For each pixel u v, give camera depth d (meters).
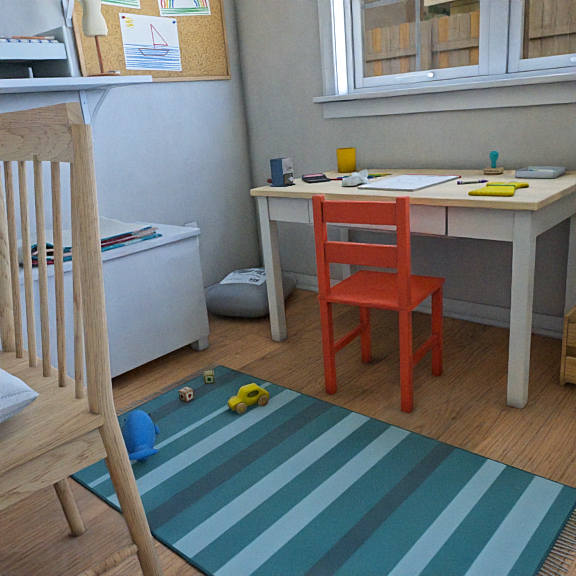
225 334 2.310
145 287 1.935
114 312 1.860
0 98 1.911
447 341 2.065
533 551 1.099
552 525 1.160
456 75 2.084
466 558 1.097
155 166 2.401
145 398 1.836
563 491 1.253
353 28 2.306
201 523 1.252
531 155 1.917
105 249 1.822
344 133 2.389
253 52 2.590
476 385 1.741
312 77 2.415
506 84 1.853
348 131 2.373
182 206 2.536
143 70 2.282
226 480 1.390
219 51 2.549
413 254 2.336
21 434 0.787
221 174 2.676
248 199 2.830
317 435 1.544
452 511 1.222
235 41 2.620
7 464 0.737
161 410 1.748
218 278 2.760
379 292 1.650
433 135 2.129
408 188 1.699
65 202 2.133
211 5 2.480
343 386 1.806
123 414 1.744
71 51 2.065
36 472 0.779
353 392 1.764
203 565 1.136
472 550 1.115
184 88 2.451
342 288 1.714
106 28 1.960
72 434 0.797
